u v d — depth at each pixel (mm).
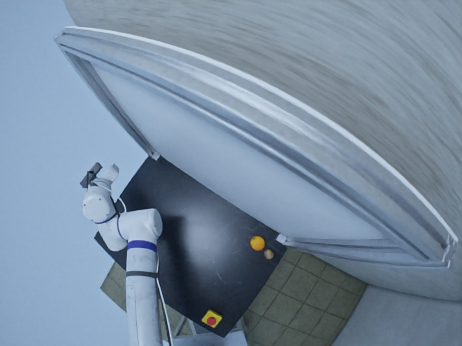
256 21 180
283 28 171
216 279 779
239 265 804
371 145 239
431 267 134
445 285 385
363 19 109
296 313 1463
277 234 849
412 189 132
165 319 393
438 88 101
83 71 343
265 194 437
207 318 671
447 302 477
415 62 104
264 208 572
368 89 172
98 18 285
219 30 218
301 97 253
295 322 1430
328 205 283
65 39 200
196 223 855
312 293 1530
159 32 271
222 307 736
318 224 397
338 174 133
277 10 153
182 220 856
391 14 85
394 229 145
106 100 480
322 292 1531
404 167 220
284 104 150
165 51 169
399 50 109
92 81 397
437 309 530
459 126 103
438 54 77
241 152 311
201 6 189
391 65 128
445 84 91
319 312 1460
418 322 622
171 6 204
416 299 807
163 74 157
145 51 172
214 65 162
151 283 444
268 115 147
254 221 869
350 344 1100
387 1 77
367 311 1260
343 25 128
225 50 249
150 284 439
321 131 144
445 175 161
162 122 425
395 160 224
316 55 180
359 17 110
